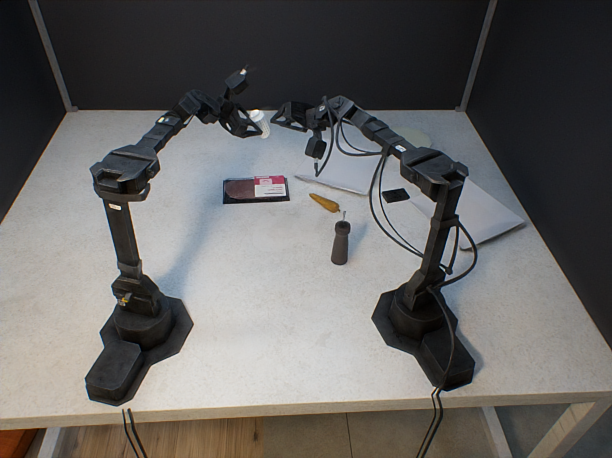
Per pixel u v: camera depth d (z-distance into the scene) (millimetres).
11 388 1062
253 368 1116
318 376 1107
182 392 1067
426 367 1123
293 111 1172
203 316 1218
